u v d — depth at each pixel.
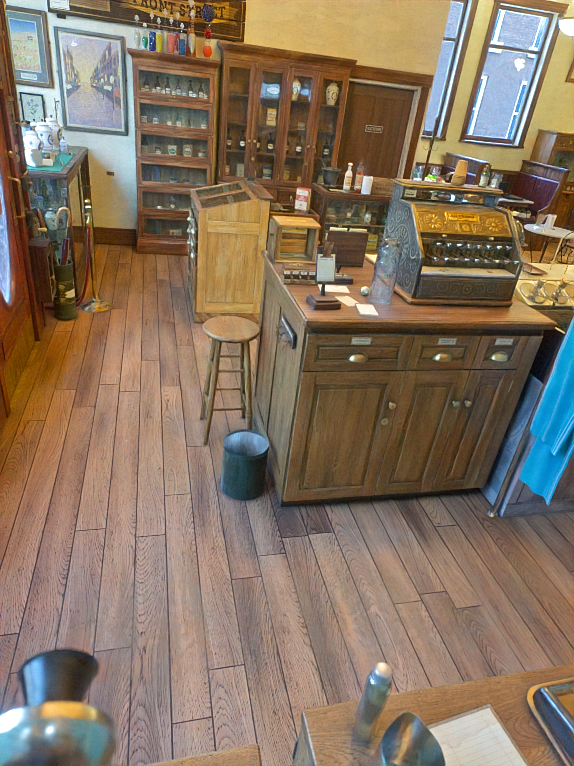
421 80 6.127
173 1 5.235
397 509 2.753
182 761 0.954
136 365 3.791
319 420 2.361
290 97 5.689
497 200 2.536
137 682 1.833
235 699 1.818
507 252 2.451
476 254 2.424
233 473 2.606
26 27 5.120
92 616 2.031
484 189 2.484
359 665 1.976
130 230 6.266
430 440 2.579
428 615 2.203
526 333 2.392
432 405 2.464
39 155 4.278
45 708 0.299
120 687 1.812
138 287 5.162
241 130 5.984
